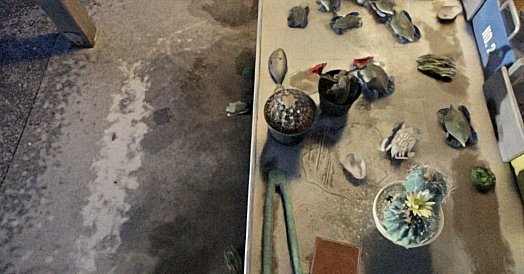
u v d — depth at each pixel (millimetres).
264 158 1087
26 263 1810
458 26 1285
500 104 1084
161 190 1949
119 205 1920
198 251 1808
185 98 2197
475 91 1171
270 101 1054
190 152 2042
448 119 1102
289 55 1250
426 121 1129
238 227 1854
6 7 2523
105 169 2009
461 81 1188
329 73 1105
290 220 983
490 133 1108
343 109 1086
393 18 1278
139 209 1908
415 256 960
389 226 885
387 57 1237
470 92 1170
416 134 1081
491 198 1023
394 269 947
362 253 965
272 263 958
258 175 1064
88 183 1976
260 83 1203
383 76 1160
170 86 2236
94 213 1905
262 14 1298
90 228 1872
